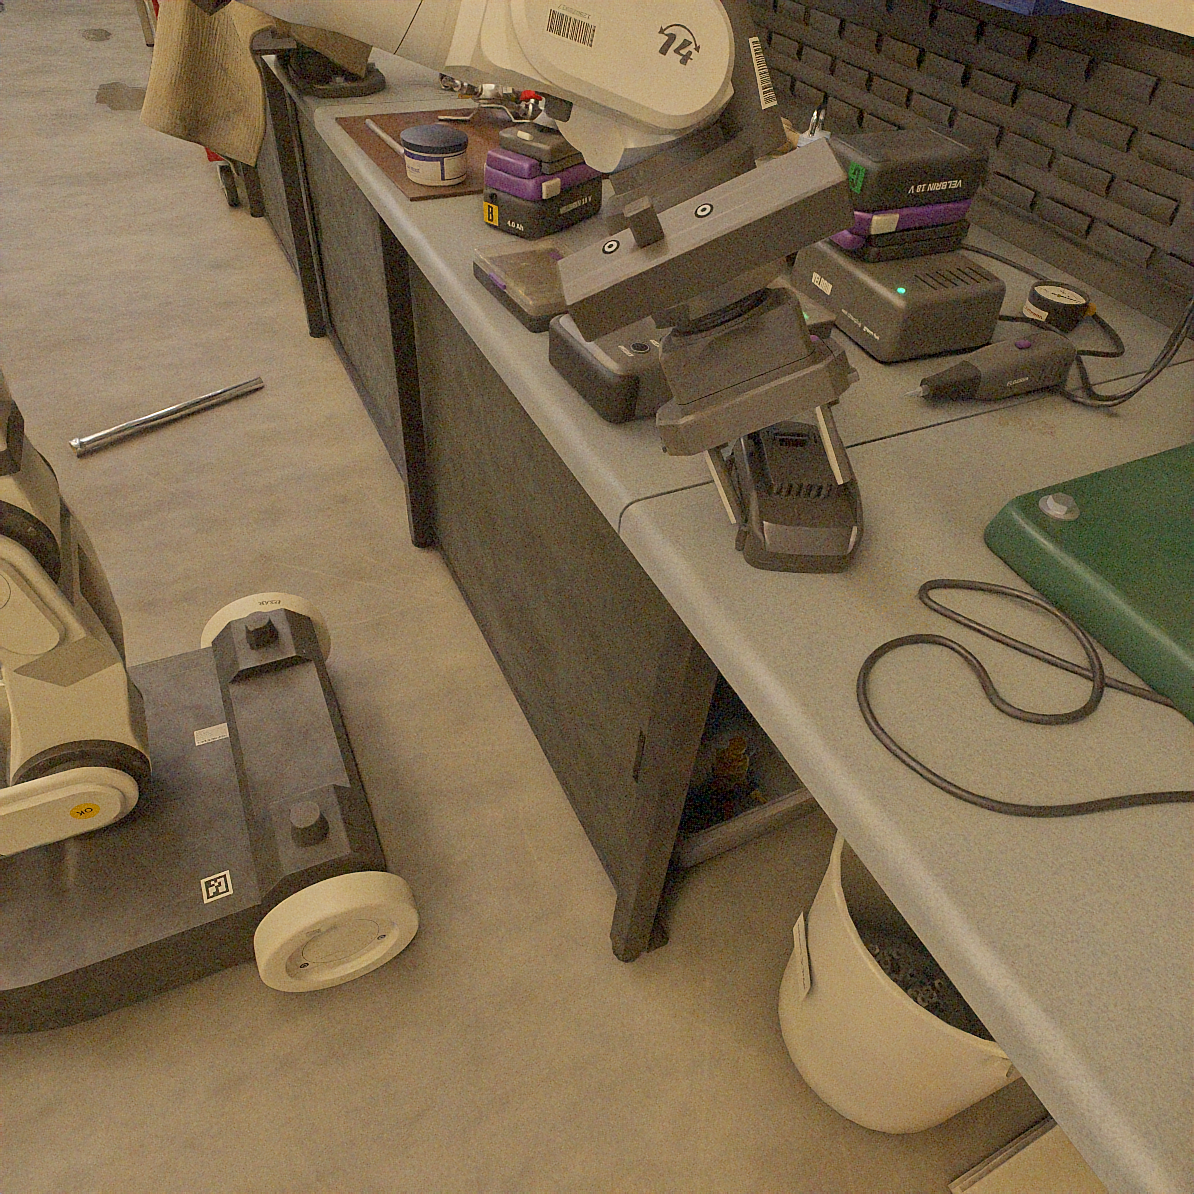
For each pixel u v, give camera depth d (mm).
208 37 1120
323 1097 1034
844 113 1128
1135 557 529
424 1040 1088
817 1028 997
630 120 409
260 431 2009
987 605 536
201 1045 1066
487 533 1384
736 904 1248
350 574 1686
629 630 943
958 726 464
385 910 1041
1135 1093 337
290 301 2480
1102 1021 356
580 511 981
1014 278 908
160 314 2373
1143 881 404
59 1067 1038
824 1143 1036
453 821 1313
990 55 929
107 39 4356
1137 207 828
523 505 1171
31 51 4110
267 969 1016
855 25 1073
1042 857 410
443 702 1476
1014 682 490
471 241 879
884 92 1060
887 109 1073
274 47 1171
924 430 678
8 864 1041
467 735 1430
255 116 1187
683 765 847
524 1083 1060
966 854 408
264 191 2785
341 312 2156
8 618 773
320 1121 1016
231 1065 1052
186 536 1732
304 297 2254
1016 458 658
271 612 1311
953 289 728
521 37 377
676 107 403
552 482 1041
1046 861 408
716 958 1189
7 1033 1022
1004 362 693
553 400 673
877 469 635
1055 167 897
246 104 1179
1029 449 669
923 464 644
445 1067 1067
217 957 1068
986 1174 992
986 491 624
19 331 2256
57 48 4177
